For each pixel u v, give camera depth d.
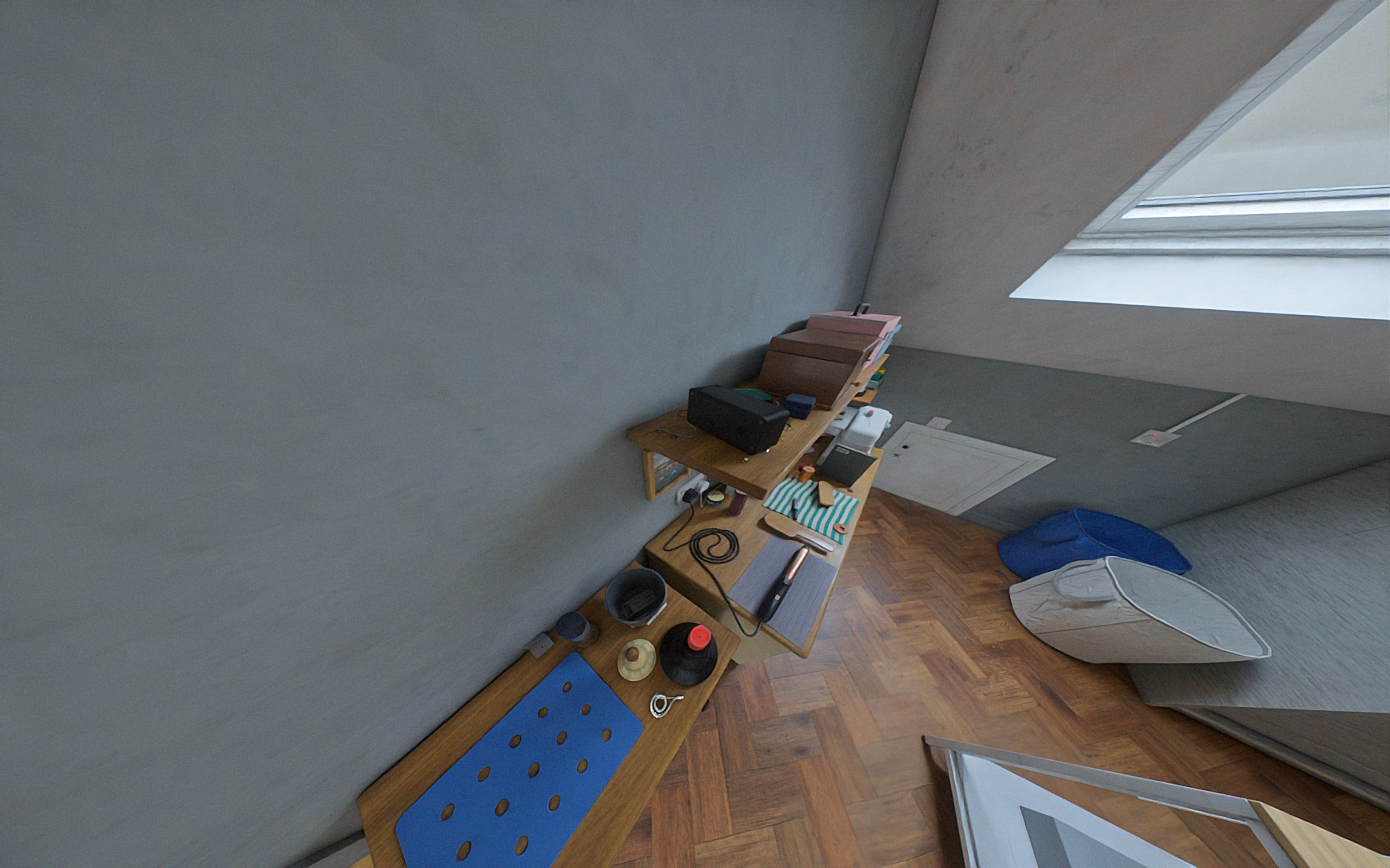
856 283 0.982
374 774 0.412
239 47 0.105
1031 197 0.638
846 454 0.997
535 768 0.436
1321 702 0.760
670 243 0.300
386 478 0.218
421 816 0.391
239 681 0.217
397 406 0.199
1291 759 0.868
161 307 0.120
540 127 0.177
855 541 1.623
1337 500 0.941
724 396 0.374
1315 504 0.975
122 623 0.158
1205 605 1.008
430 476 0.242
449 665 0.407
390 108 0.135
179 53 0.099
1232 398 0.999
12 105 0.087
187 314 0.125
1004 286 0.894
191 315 0.126
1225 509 1.168
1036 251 0.752
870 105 0.445
